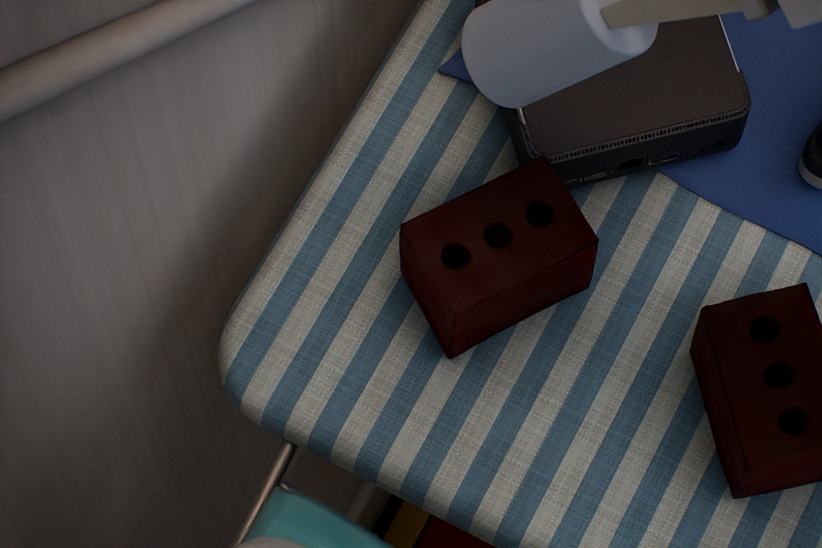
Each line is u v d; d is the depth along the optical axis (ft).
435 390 3.105
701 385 3.126
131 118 2.647
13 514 2.914
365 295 3.158
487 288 2.996
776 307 3.016
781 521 3.062
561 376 3.128
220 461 3.906
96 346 2.924
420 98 3.298
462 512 3.043
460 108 3.296
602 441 3.092
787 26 3.395
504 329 3.143
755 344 2.992
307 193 3.227
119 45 2.417
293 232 3.192
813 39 3.390
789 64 3.364
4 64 2.216
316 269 3.169
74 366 2.874
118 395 3.123
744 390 2.964
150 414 3.328
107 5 2.408
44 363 2.754
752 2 2.399
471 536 5.995
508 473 3.062
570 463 3.074
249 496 4.273
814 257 3.236
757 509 3.067
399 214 3.215
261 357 3.106
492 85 2.816
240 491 4.176
